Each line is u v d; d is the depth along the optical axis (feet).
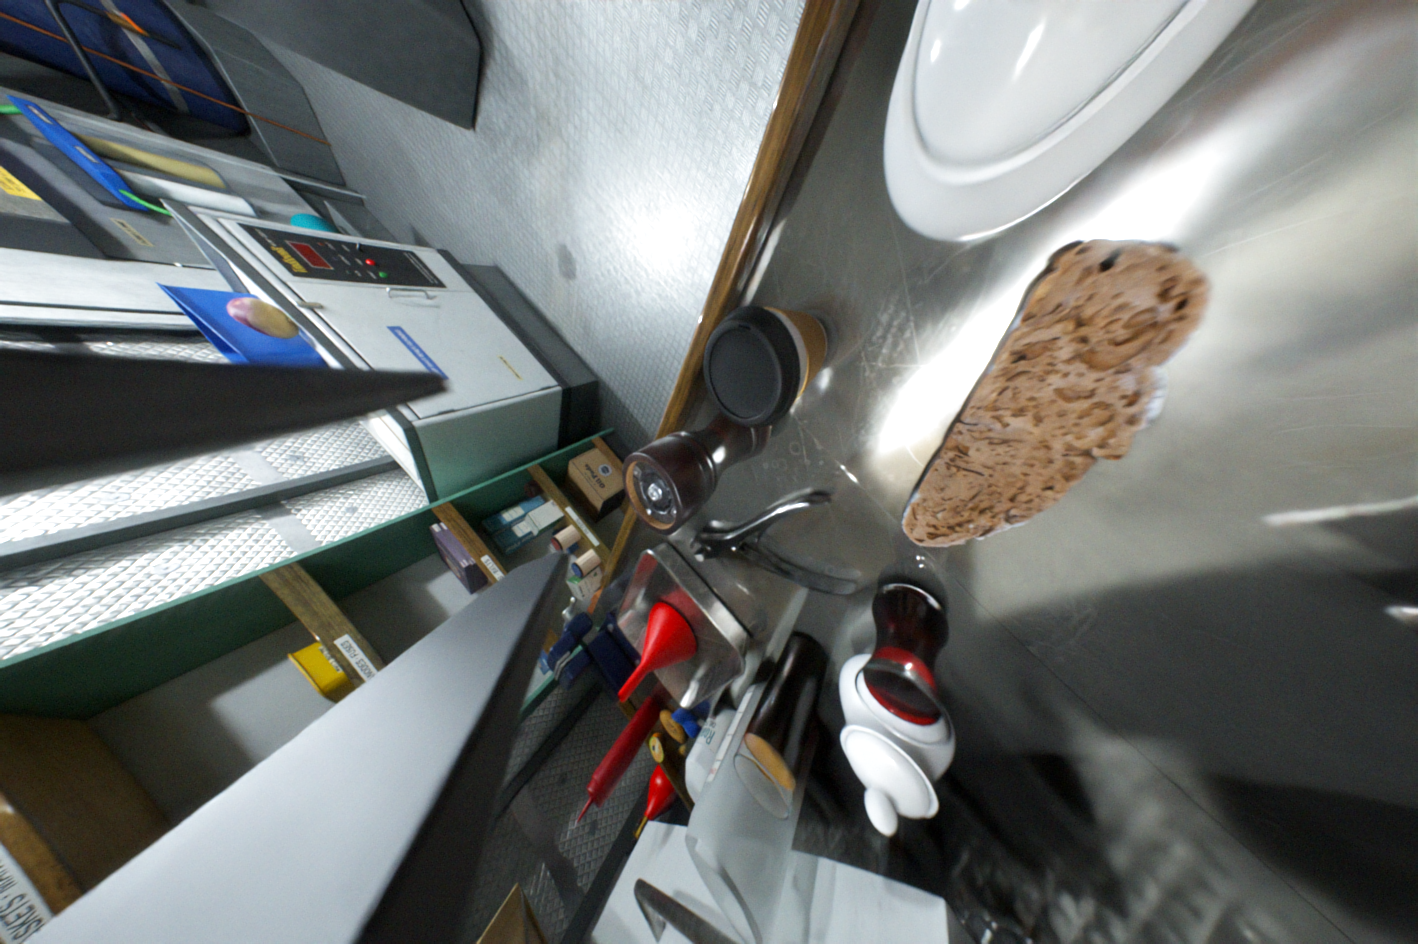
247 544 4.685
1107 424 0.600
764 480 1.130
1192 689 0.738
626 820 4.701
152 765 3.695
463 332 5.314
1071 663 0.824
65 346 5.229
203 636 3.786
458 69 4.887
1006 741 1.001
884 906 0.992
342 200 8.383
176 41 7.141
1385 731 0.657
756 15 3.033
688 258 4.213
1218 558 0.644
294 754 0.164
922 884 1.457
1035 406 0.637
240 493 4.781
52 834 2.943
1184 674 0.733
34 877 2.809
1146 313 0.544
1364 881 0.751
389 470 5.670
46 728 3.457
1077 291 0.559
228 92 7.486
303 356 4.841
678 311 4.621
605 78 3.987
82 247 5.584
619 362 5.772
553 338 6.365
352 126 7.393
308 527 4.946
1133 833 0.918
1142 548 0.680
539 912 4.092
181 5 7.355
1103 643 0.775
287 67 7.709
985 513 0.750
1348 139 0.484
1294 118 0.490
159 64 7.089
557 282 5.868
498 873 4.086
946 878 1.388
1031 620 0.829
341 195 8.336
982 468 0.716
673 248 4.283
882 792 0.899
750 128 3.314
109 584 4.271
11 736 3.243
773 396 0.588
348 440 5.670
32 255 5.465
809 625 1.288
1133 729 0.819
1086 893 1.060
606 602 2.480
